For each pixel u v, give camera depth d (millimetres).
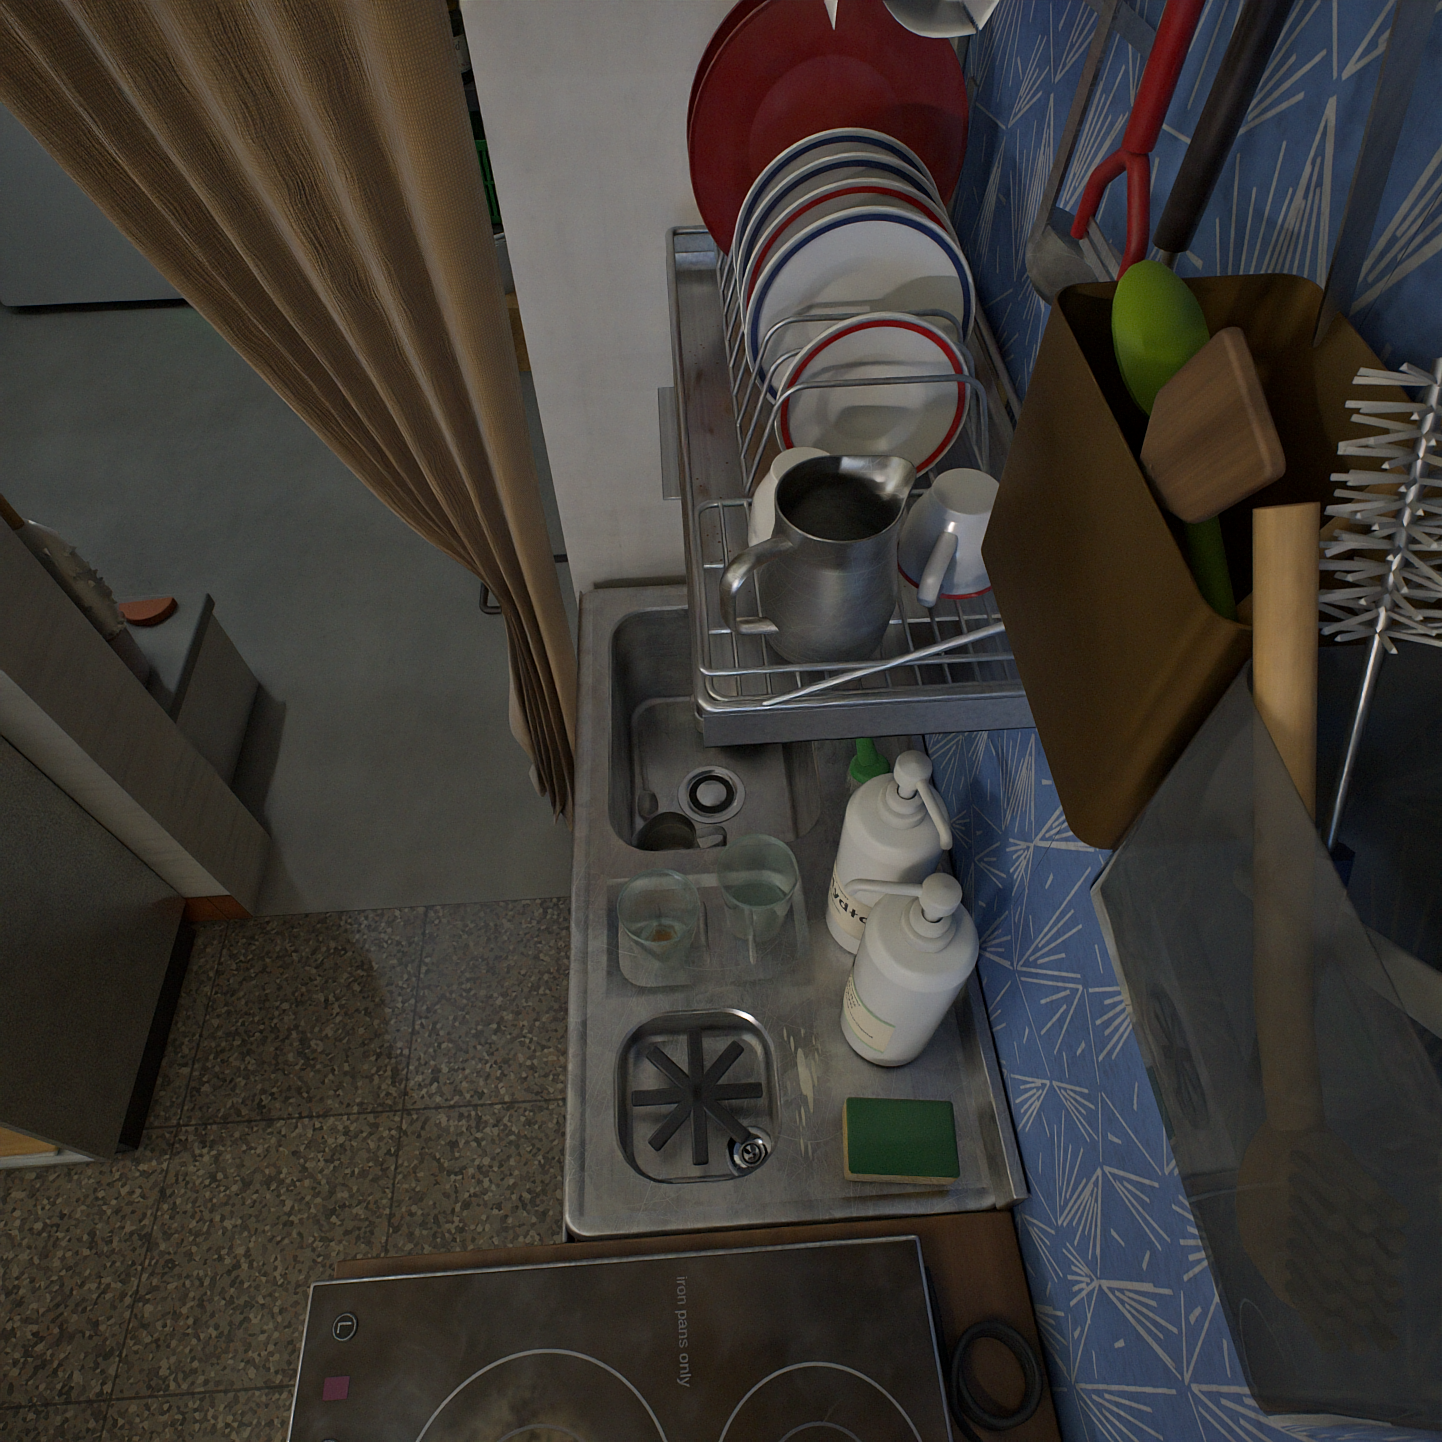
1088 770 311
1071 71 537
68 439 2788
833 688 536
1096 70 394
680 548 1146
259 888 1940
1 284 3066
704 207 677
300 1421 640
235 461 2722
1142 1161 530
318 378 1047
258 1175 1628
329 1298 681
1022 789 687
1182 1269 491
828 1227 756
